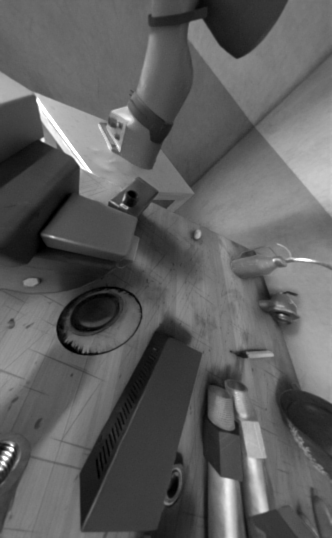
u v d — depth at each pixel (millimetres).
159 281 237
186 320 233
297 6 507
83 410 129
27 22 577
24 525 93
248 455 161
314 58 607
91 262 111
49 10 549
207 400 195
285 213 504
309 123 556
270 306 357
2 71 711
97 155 347
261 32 220
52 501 102
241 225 649
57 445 113
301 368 339
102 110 828
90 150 341
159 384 140
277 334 371
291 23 537
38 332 134
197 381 199
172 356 159
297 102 643
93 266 114
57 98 792
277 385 286
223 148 974
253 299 381
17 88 64
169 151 1021
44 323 139
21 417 110
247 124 838
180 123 858
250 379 254
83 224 94
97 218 102
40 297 146
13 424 107
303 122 580
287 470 216
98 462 109
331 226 388
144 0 517
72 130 337
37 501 99
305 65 625
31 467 103
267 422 234
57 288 143
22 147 75
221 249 403
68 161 89
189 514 137
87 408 131
